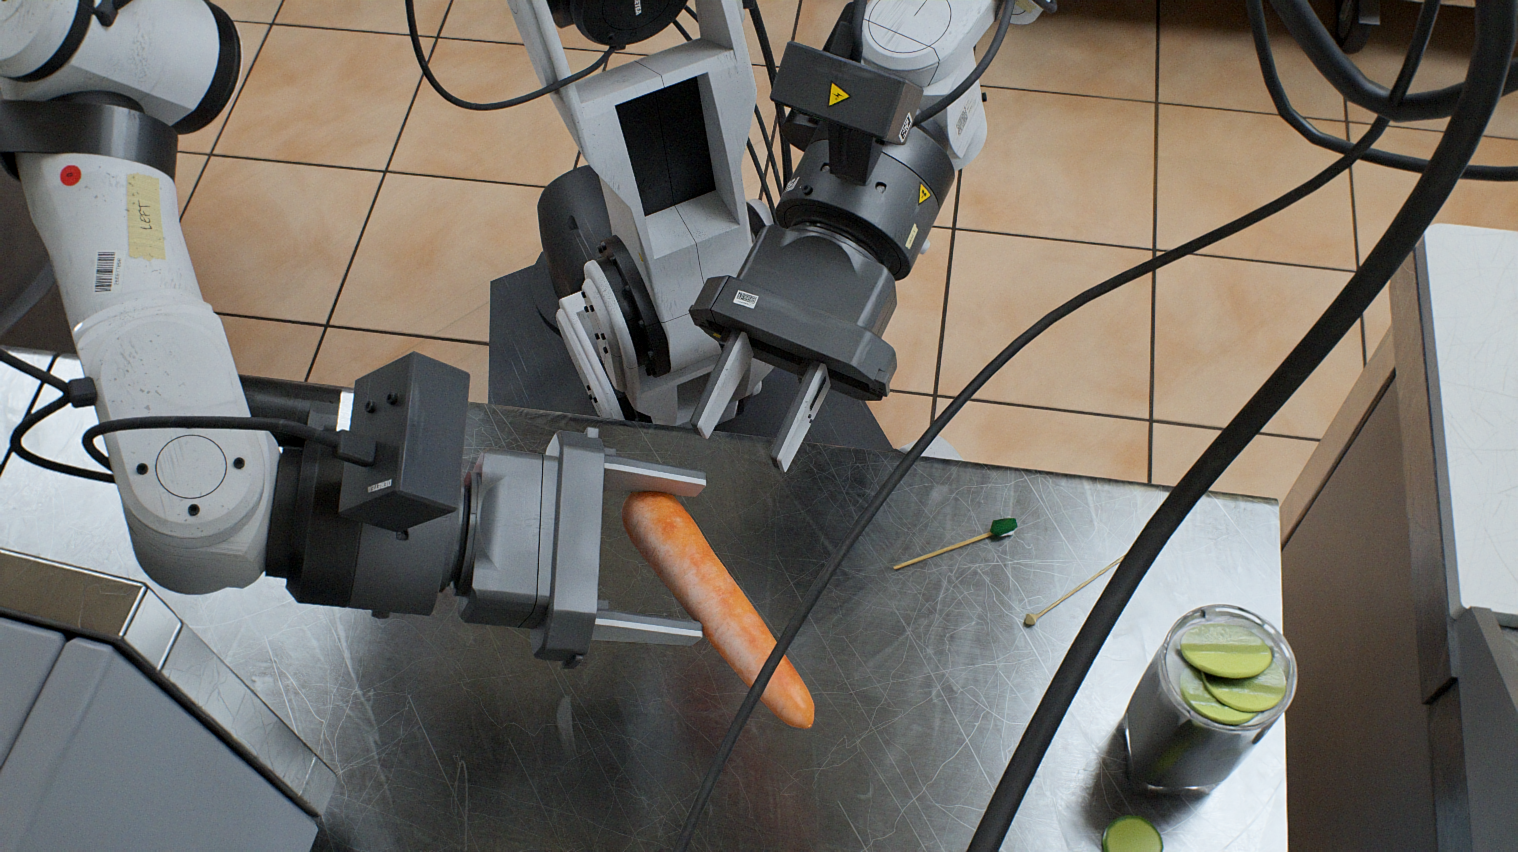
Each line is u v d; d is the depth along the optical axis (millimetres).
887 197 792
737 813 837
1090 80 2305
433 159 2267
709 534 932
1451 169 274
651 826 835
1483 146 2208
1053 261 2120
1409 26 2347
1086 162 2217
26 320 1811
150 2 711
